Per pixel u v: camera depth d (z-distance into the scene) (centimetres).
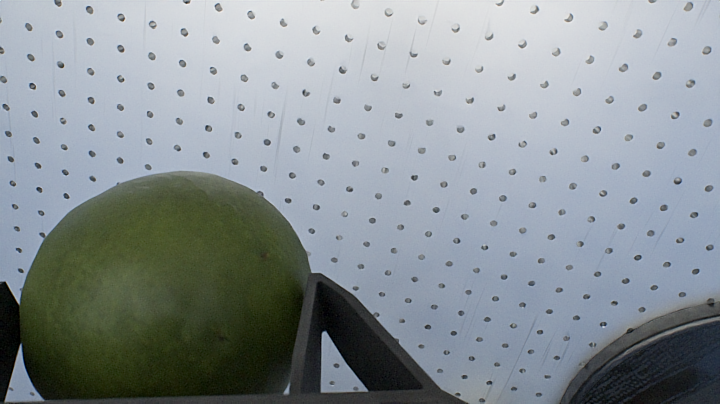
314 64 44.6
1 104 49.2
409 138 46.4
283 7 42.9
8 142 50.8
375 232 50.7
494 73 43.3
